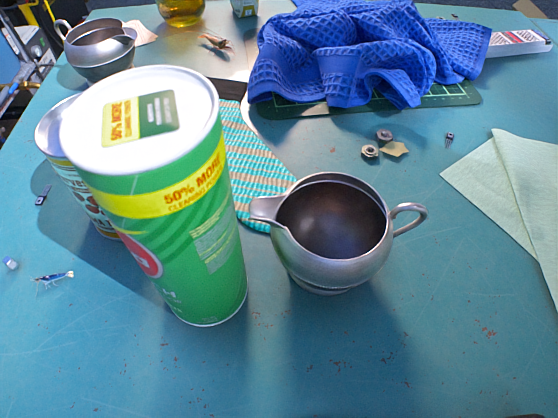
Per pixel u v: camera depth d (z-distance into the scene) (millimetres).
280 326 263
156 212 139
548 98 447
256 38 506
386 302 275
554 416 222
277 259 296
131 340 252
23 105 1855
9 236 302
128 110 140
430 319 266
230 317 264
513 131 401
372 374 242
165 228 149
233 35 517
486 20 585
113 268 287
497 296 277
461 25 499
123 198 130
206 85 149
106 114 138
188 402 229
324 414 226
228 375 240
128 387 232
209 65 466
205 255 181
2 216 316
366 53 383
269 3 588
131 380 235
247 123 396
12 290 271
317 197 293
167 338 255
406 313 269
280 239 235
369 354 250
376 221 276
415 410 227
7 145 375
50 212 320
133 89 149
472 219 323
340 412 227
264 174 345
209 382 237
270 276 287
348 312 270
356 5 467
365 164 362
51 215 318
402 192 341
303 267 227
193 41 506
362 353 251
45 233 306
